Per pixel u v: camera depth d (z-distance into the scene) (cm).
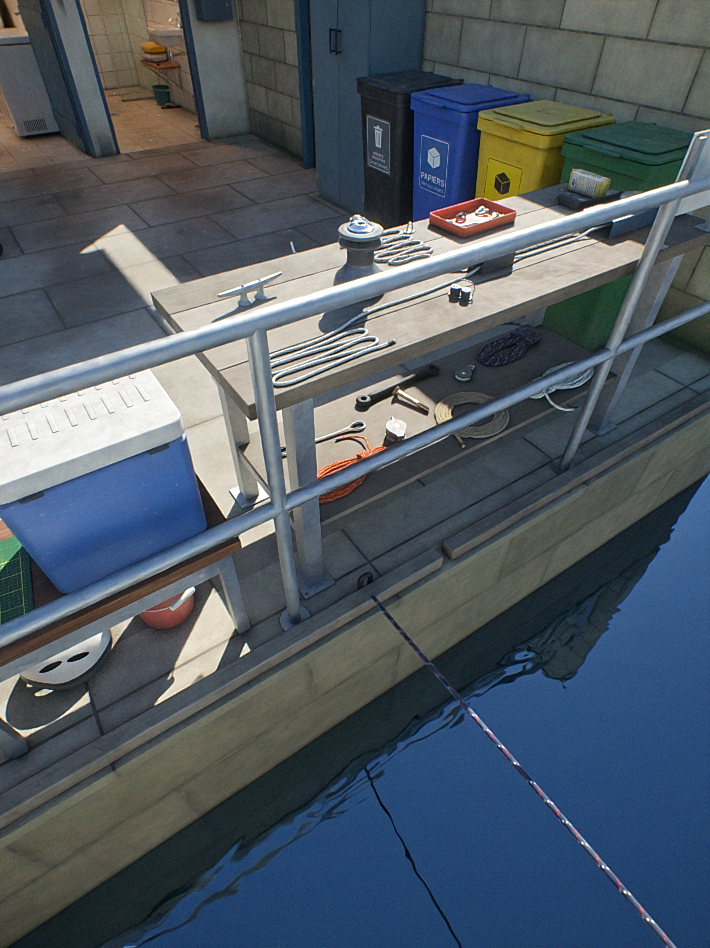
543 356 228.8
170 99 710.2
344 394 256.8
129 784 152.6
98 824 156.9
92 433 109.9
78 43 473.2
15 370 271.1
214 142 570.2
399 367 272.9
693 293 275.8
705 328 277.7
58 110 555.1
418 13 341.6
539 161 254.4
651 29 245.8
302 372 121.0
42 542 112.6
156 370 271.1
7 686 157.0
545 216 188.2
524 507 198.0
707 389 259.6
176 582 136.0
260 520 129.0
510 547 210.1
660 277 189.1
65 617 122.4
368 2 321.8
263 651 158.2
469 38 325.0
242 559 188.9
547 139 245.5
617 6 253.5
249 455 185.2
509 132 258.3
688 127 248.9
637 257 164.2
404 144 330.5
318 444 189.2
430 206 328.6
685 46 237.8
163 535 131.7
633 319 203.7
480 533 189.4
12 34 536.4
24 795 131.7
